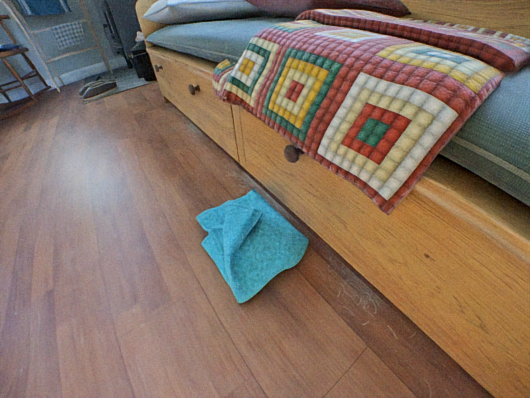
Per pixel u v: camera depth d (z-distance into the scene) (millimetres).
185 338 354
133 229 528
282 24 336
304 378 310
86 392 280
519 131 137
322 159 279
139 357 328
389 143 205
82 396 276
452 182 193
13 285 404
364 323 366
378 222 290
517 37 381
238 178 663
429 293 264
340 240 388
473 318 217
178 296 409
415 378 294
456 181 194
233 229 429
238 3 707
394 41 243
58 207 589
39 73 1605
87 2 1528
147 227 533
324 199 371
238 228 424
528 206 167
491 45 186
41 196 628
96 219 553
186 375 313
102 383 293
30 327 344
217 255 452
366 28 299
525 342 171
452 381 282
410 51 205
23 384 279
